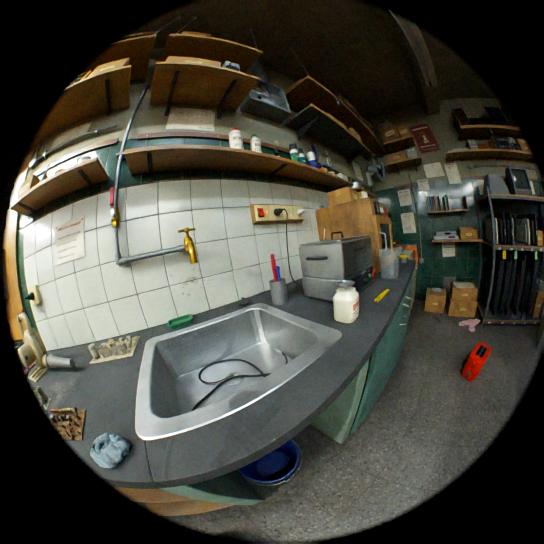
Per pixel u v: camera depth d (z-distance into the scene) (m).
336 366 0.251
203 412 0.164
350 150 1.307
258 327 0.630
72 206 0.223
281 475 0.308
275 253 0.878
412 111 1.008
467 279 1.115
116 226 0.376
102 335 0.333
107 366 0.205
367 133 1.277
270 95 0.703
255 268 0.804
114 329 0.378
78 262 0.276
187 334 0.460
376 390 0.531
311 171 0.860
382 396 0.698
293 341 0.477
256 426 0.147
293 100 0.847
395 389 0.704
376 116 1.494
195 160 0.517
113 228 0.368
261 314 0.612
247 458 0.096
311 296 0.615
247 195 0.762
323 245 0.520
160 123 0.426
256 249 0.805
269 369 0.468
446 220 1.280
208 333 0.508
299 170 0.833
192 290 0.613
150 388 0.191
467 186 0.859
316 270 0.568
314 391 0.204
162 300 0.530
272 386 0.227
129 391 0.161
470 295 0.908
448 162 0.973
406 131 1.129
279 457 0.433
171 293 0.557
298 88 0.703
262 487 0.227
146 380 0.209
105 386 0.137
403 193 1.707
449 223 1.251
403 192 1.702
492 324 0.523
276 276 0.643
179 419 0.139
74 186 0.196
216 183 0.658
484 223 0.773
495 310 0.536
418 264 1.759
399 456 0.216
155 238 0.510
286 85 0.918
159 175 0.491
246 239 0.769
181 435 0.110
